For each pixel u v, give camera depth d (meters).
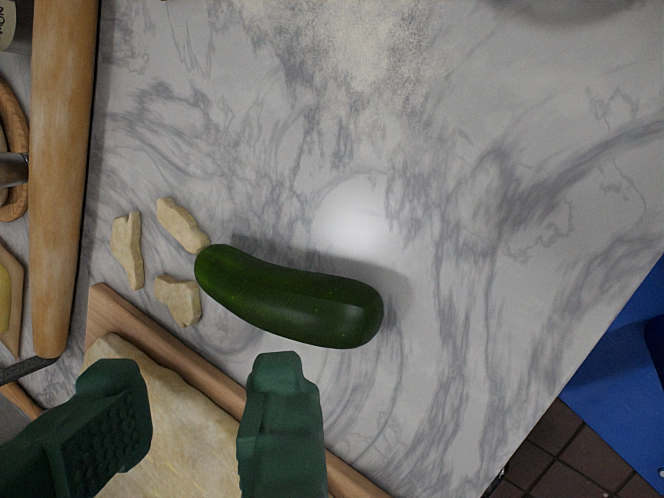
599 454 1.102
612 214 0.209
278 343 0.336
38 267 0.408
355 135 0.265
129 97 0.354
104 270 0.428
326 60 0.263
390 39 0.241
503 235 0.237
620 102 0.197
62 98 0.343
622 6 0.189
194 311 0.362
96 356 0.402
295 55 0.272
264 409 0.116
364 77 0.254
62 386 0.530
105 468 0.121
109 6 0.341
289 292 0.262
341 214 0.283
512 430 0.260
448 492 0.293
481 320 0.254
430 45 0.232
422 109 0.242
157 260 0.384
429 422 0.287
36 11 0.319
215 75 0.306
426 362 0.278
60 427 0.114
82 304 0.462
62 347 0.469
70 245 0.412
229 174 0.321
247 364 0.359
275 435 0.106
